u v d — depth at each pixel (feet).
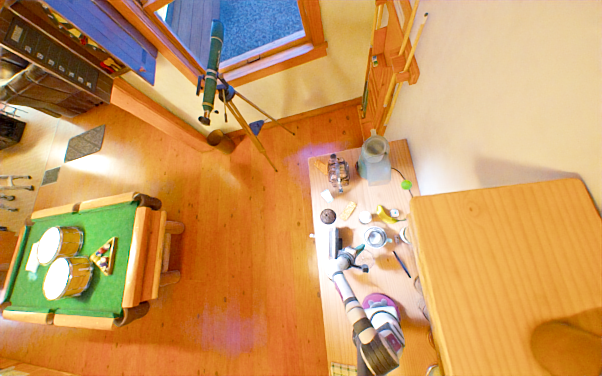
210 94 4.380
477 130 1.765
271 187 7.748
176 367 7.244
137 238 5.784
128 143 11.555
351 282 3.382
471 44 1.680
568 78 1.031
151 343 7.830
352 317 1.704
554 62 1.084
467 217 1.125
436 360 2.798
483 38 1.543
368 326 1.613
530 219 1.036
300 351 6.050
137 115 6.744
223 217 8.146
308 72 5.913
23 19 3.918
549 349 0.832
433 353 2.826
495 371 0.947
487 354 0.969
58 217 7.657
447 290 1.077
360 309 1.729
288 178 7.600
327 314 3.384
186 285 7.944
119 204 6.440
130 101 5.980
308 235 6.822
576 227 0.974
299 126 8.000
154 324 7.996
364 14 4.487
